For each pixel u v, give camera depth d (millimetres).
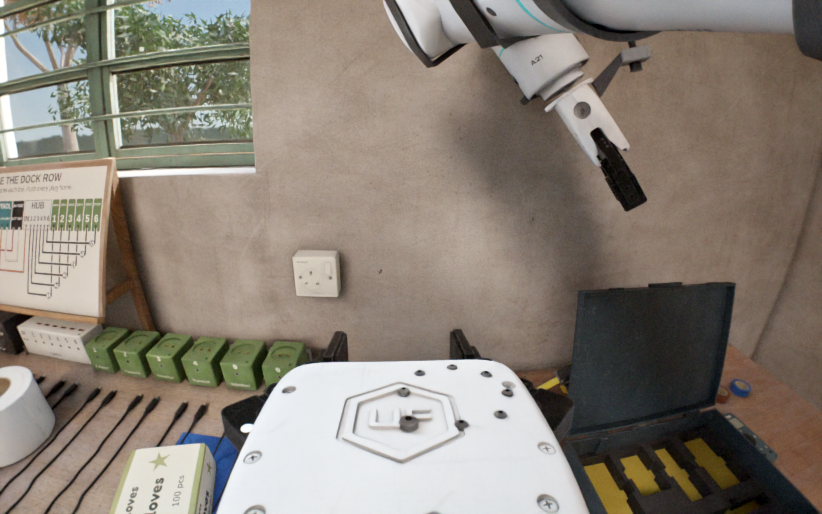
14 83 574
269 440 81
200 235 614
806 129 628
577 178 632
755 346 858
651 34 134
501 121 588
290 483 66
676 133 613
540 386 669
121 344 561
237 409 123
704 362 516
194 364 558
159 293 647
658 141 617
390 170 604
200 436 461
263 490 63
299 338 703
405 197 622
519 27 184
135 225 595
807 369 670
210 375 568
